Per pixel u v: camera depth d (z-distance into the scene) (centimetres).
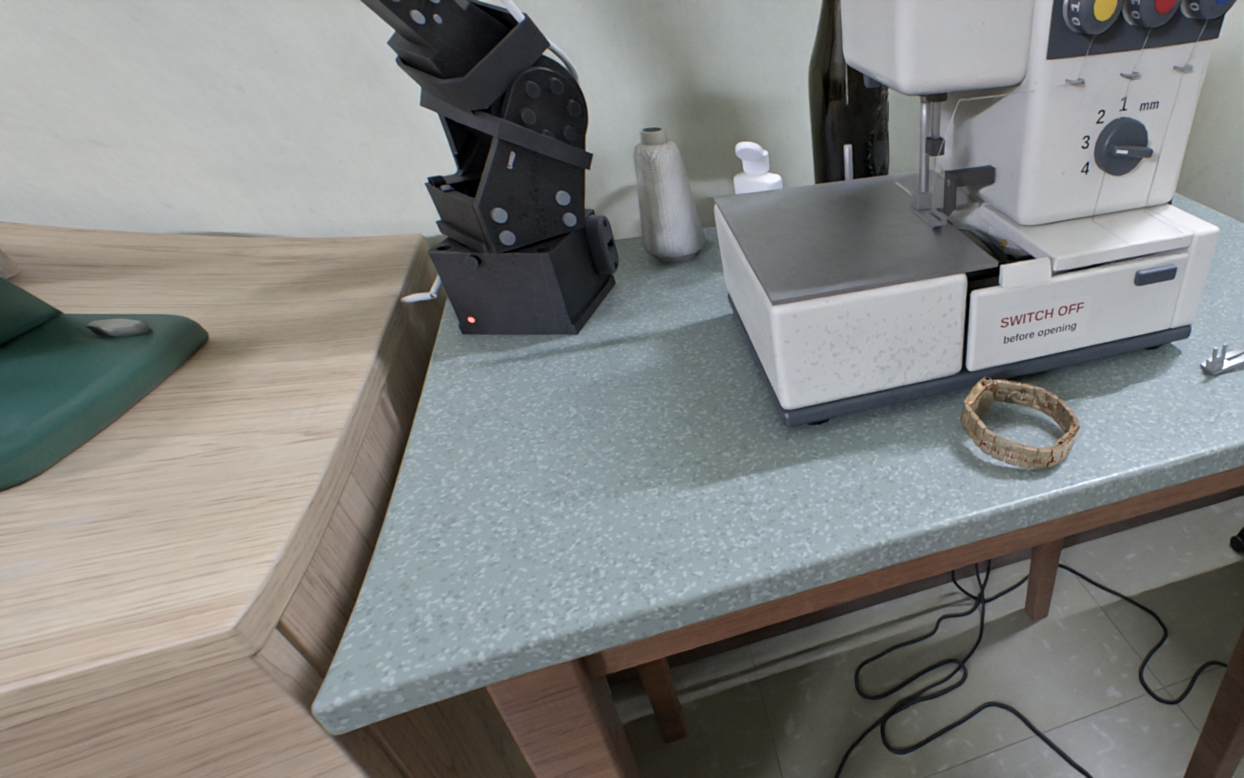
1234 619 126.0
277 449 42.9
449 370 51.9
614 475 42.1
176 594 34.7
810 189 54.3
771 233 47.2
